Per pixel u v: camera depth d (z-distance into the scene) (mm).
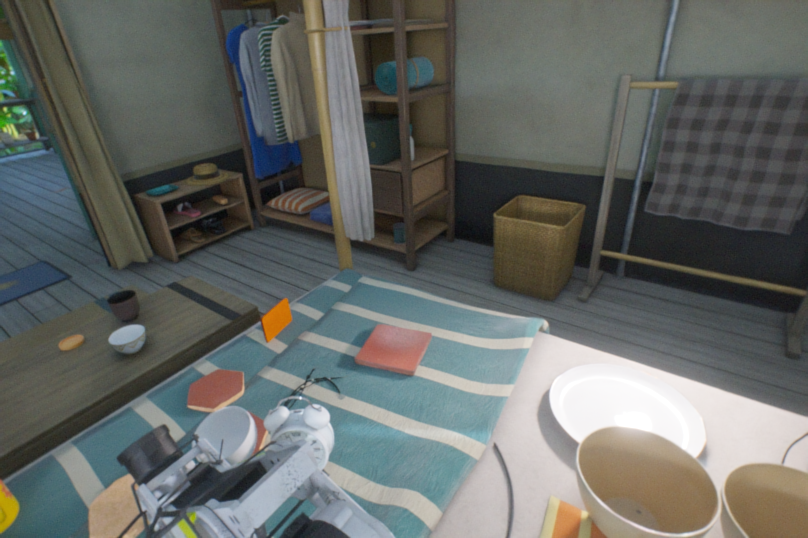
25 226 3852
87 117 2440
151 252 2892
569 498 738
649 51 1945
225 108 3360
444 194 2737
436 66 2503
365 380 1019
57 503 796
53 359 1363
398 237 2646
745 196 1723
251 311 1540
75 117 2443
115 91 2749
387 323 1212
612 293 2260
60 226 3785
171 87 3008
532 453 820
